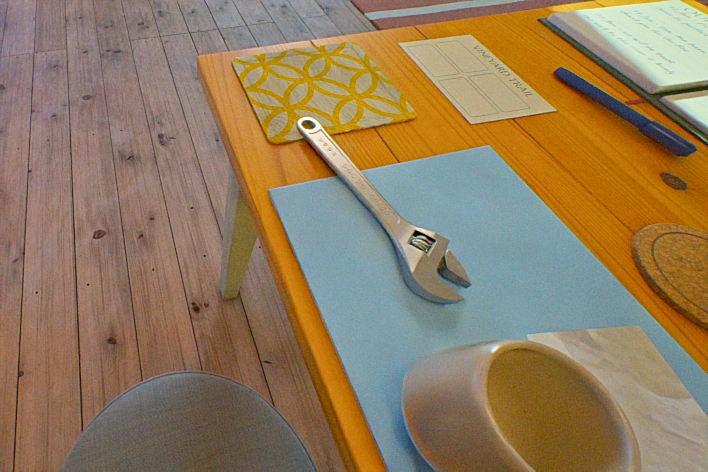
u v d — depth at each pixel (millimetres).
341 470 787
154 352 923
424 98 392
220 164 1290
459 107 382
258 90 392
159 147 1334
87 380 884
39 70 1594
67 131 1377
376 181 319
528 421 192
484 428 146
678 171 335
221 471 401
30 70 1592
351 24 1841
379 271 270
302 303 259
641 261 275
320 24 1838
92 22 1826
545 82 410
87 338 941
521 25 480
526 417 193
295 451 417
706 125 358
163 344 934
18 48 1688
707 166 339
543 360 169
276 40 1749
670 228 292
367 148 348
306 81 402
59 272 1046
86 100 1481
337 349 237
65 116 1425
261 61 423
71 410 847
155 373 894
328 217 297
